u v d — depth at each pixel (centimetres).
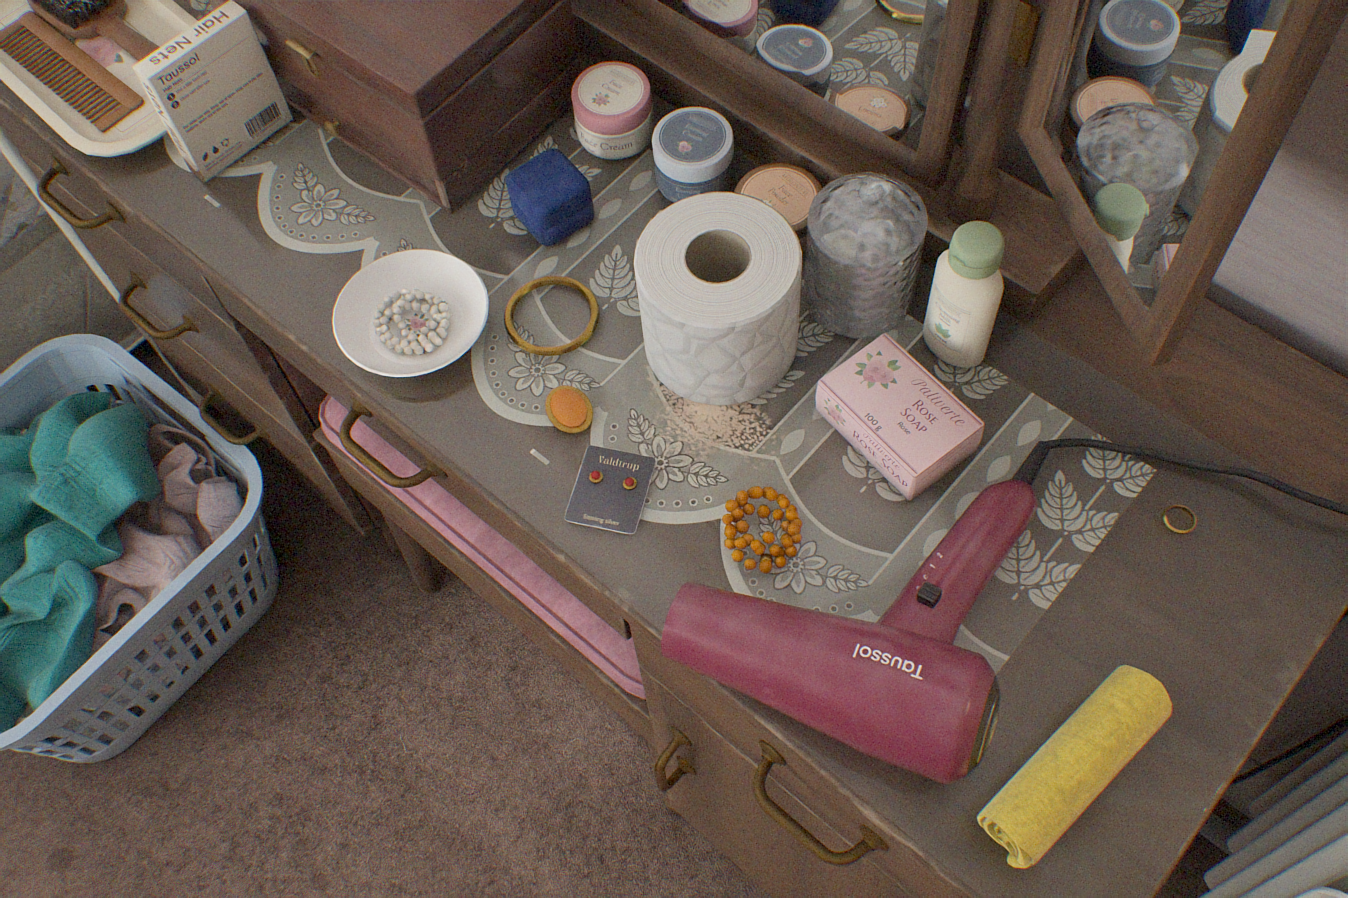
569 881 145.7
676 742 103.3
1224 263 91.9
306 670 159.6
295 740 155.3
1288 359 89.6
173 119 95.5
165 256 111.6
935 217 92.7
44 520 146.9
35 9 110.5
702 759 104.7
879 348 86.6
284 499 171.7
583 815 149.2
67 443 144.9
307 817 150.7
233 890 147.0
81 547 141.4
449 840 148.5
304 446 133.1
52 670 134.7
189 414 149.3
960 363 89.0
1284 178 83.3
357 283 93.5
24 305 160.6
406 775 152.5
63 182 120.8
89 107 105.3
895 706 70.7
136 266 125.6
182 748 155.5
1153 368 89.7
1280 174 83.3
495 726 154.9
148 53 106.8
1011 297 90.9
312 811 151.0
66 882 148.3
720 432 88.0
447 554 126.9
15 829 151.6
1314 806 106.8
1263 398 88.1
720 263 87.4
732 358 83.9
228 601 152.2
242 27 95.4
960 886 73.5
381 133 96.2
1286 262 88.0
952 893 79.7
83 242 138.3
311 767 153.6
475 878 146.3
